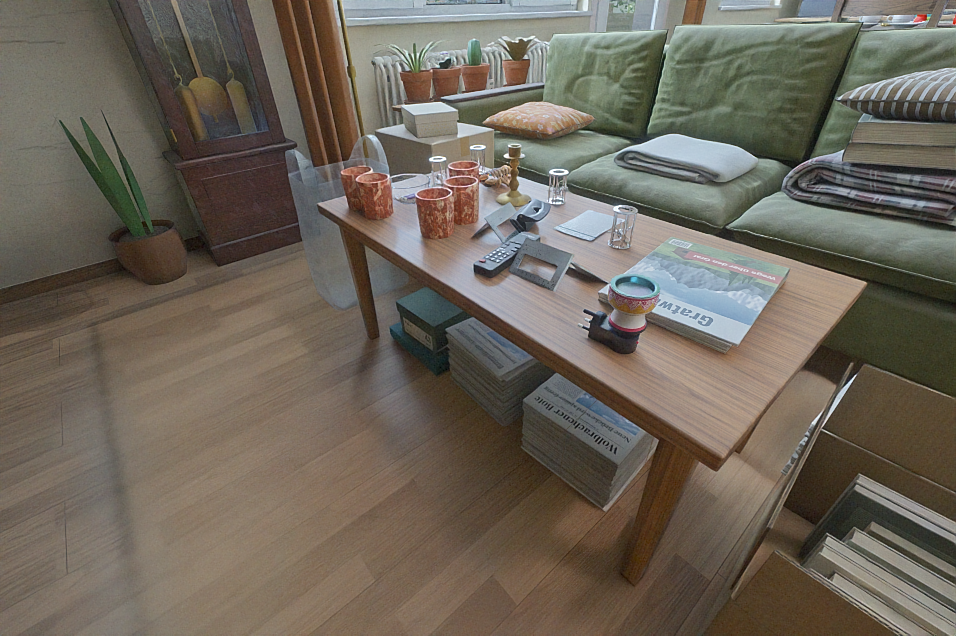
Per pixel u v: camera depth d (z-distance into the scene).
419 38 2.287
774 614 0.500
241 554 0.844
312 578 0.803
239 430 1.104
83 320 1.553
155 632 0.739
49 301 1.672
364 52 2.138
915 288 0.958
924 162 0.956
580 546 0.835
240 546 0.857
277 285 1.716
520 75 2.306
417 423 1.104
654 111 1.719
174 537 0.877
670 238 0.852
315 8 1.792
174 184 1.864
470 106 1.919
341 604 0.766
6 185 1.543
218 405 1.180
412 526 0.879
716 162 1.318
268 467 1.009
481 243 0.919
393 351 1.349
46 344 1.439
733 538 0.838
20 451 1.072
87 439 1.096
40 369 1.332
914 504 0.656
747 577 0.776
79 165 1.644
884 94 0.973
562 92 1.996
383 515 0.901
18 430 1.129
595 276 0.759
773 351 0.600
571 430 0.860
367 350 1.357
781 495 0.527
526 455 1.013
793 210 1.122
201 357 1.355
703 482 0.940
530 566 0.808
